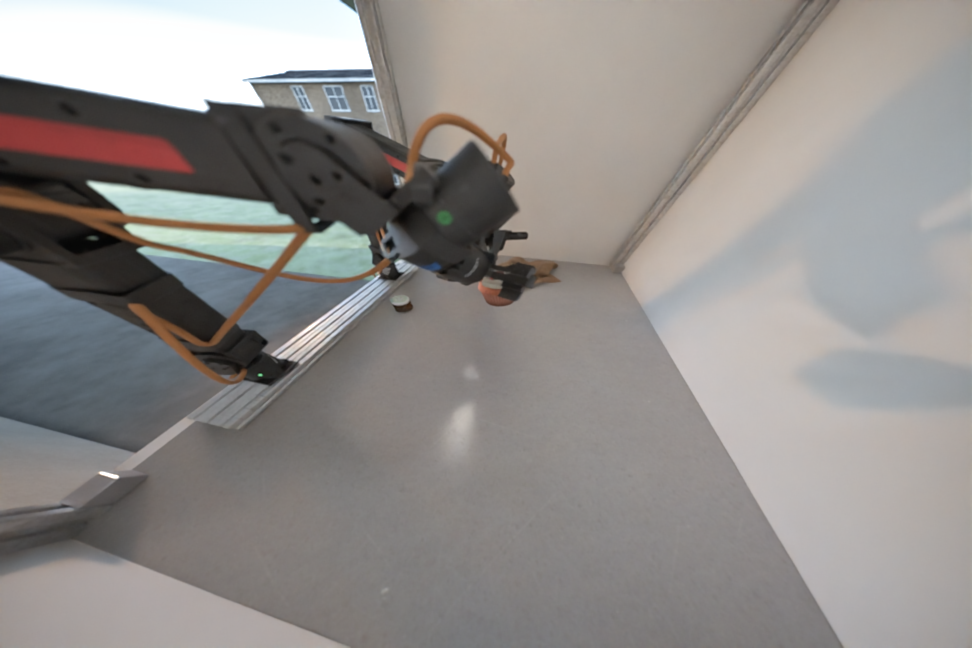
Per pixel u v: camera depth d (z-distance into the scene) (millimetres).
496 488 302
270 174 113
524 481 309
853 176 285
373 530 266
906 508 197
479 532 267
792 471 272
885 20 292
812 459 258
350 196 121
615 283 785
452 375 450
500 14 442
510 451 340
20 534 227
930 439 194
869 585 205
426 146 666
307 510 279
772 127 407
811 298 295
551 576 241
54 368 1160
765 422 309
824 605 226
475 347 515
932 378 200
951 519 178
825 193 308
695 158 547
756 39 411
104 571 223
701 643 210
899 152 252
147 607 198
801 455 268
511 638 210
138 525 265
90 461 679
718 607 227
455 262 190
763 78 432
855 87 305
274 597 225
